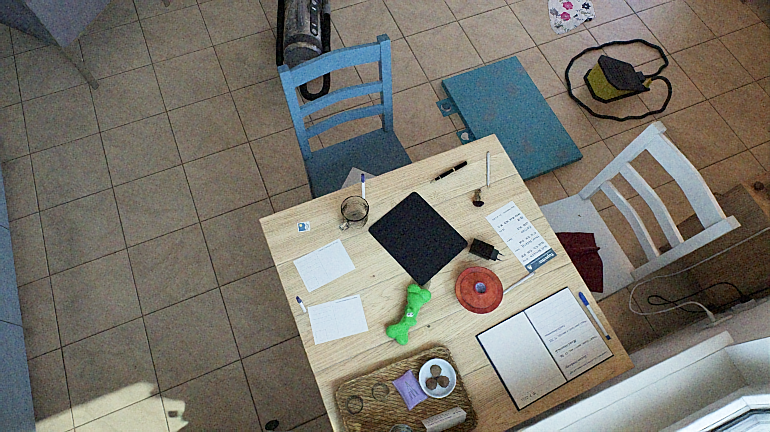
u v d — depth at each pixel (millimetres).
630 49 2723
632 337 2079
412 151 2423
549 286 1383
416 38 2718
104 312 2067
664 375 1079
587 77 2617
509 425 1234
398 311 1344
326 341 1306
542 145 2409
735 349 1076
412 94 2563
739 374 1084
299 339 2042
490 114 2476
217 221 2247
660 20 2817
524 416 1243
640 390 1065
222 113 2486
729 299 1913
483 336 1311
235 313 2079
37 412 1905
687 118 2544
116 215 2247
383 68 1652
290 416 1921
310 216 1452
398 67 2633
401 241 1423
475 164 1537
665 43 2747
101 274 2133
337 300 1351
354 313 1338
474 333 1325
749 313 1510
